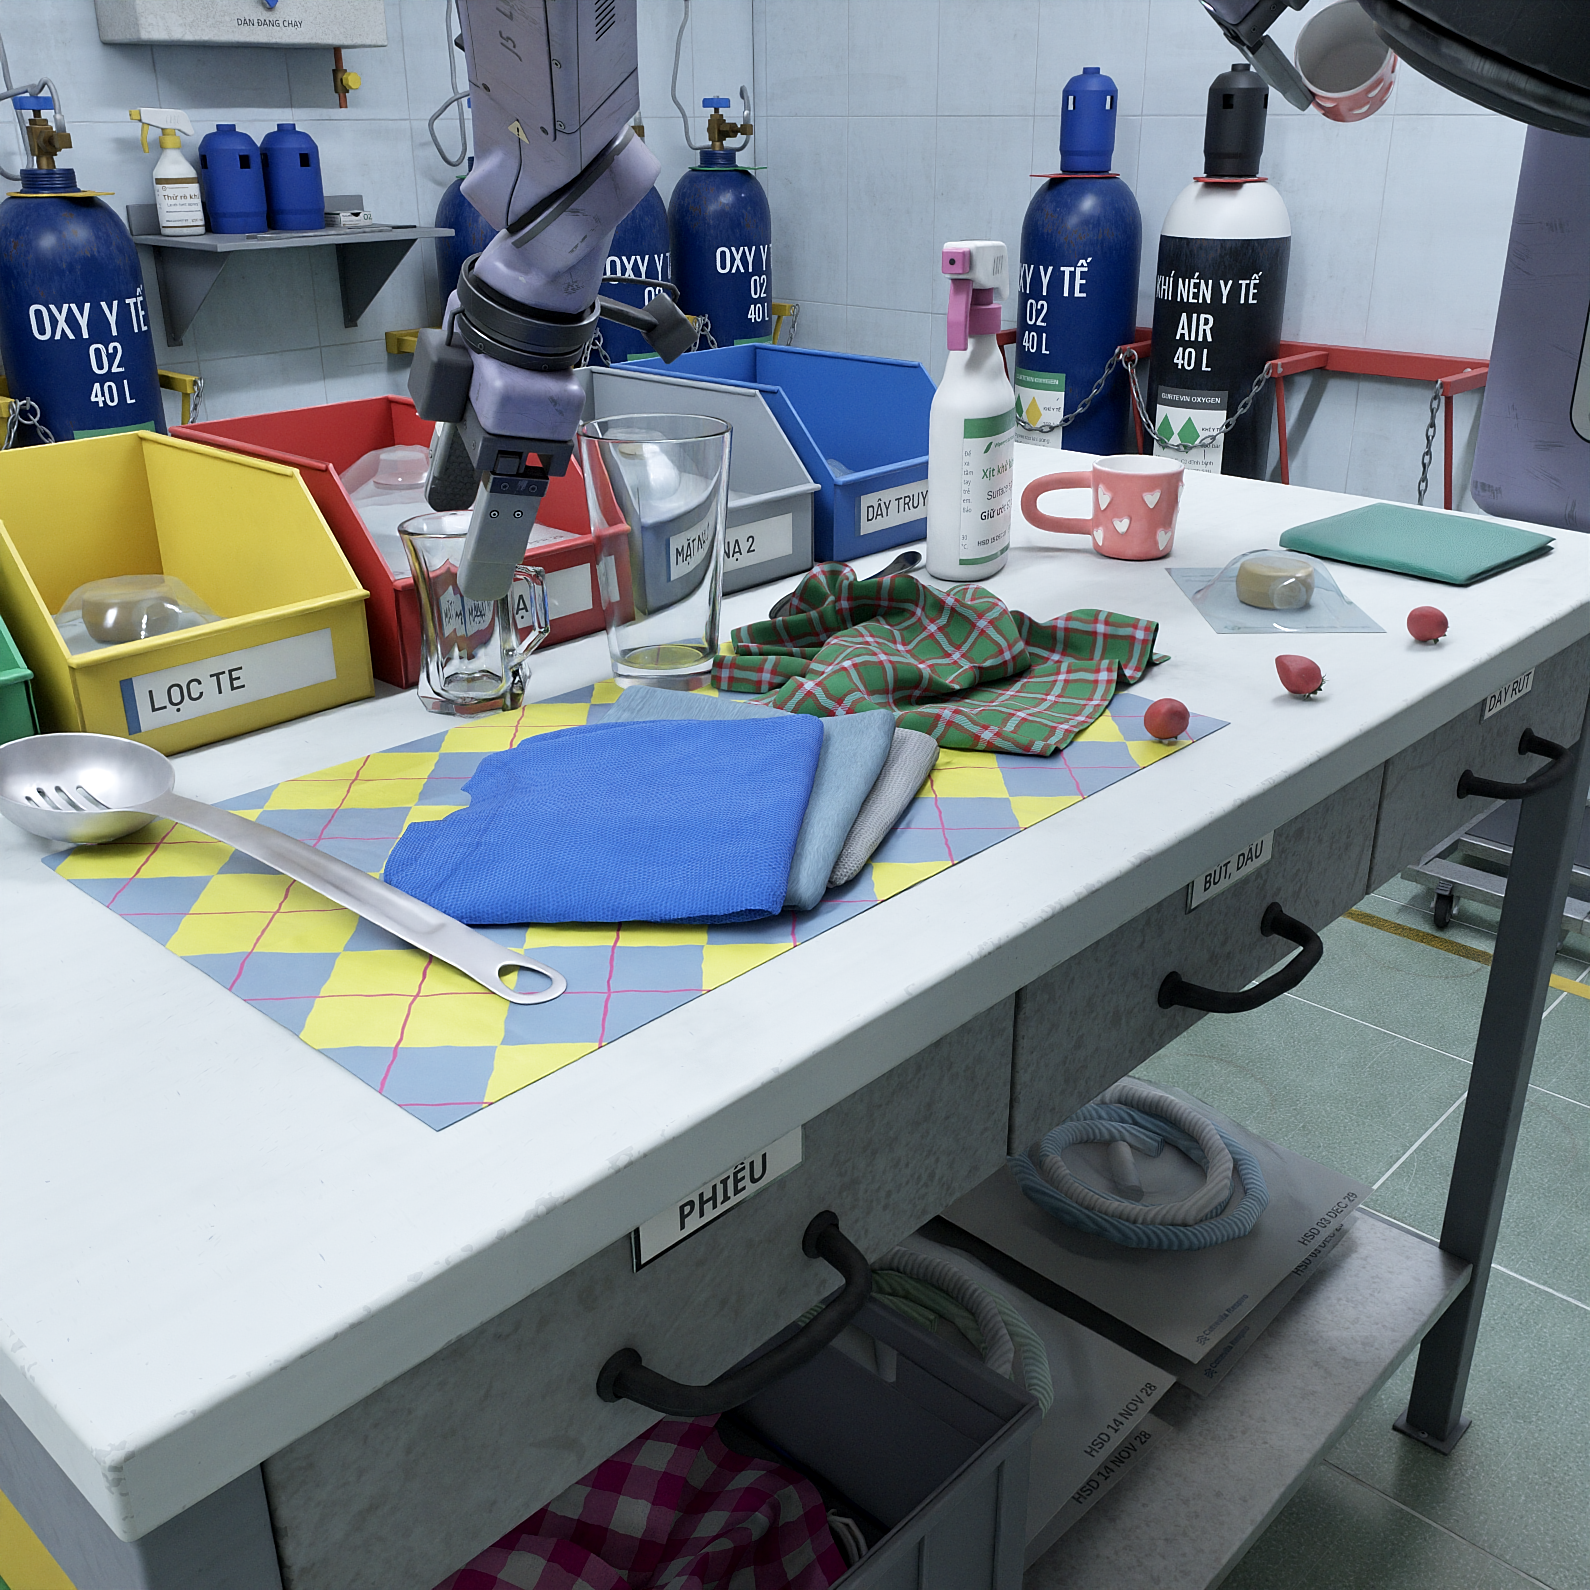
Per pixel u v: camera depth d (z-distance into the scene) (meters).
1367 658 0.988
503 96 0.672
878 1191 0.691
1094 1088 0.817
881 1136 0.682
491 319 0.768
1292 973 0.855
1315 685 0.909
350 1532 0.513
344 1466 0.504
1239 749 0.849
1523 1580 1.433
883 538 1.231
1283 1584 1.430
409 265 3.164
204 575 1.027
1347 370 2.882
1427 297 2.788
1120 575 1.167
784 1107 0.577
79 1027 0.596
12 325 2.479
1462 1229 1.491
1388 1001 2.362
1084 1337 1.347
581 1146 0.526
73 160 2.659
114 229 2.498
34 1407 0.439
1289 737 0.865
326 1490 0.501
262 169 2.835
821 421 1.382
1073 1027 0.782
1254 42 1.100
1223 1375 1.360
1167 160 3.045
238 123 2.842
